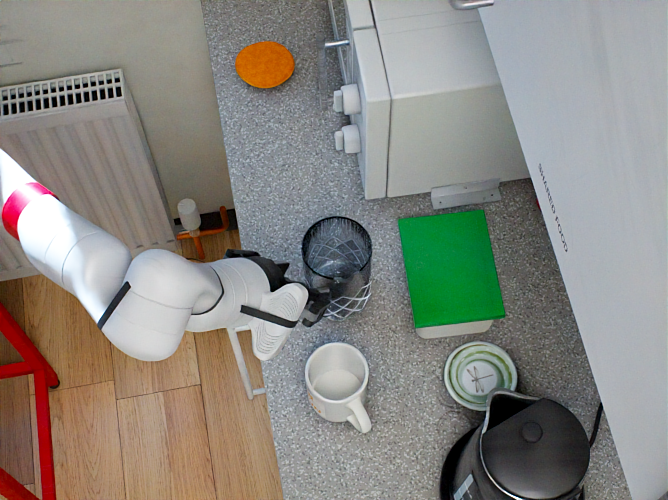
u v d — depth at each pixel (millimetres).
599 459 1353
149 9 1781
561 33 789
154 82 1963
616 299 771
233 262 1107
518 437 1139
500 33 965
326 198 1529
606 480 1341
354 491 1339
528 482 1119
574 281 870
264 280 1124
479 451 1153
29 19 1747
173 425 2319
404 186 1487
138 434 2311
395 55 1310
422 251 1399
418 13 1338
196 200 2382
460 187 1511
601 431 1370
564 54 791
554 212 892
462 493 1240
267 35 1661
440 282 1379
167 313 961
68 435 2312
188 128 2119
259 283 1112
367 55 1313
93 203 2114
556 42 805
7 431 2317
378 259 1484
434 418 1380
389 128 1353
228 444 2298
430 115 1331
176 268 961
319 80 1462
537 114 892
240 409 2333
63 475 2272
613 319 786
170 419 2325
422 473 1348
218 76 1627
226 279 1059
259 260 1154
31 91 1845
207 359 2387
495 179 1507
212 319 1045
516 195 1527
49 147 1911
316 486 1342
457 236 1409
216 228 2459
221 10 1684
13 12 1725
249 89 1615
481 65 1301
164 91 1994
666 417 711
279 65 1611
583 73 755
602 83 720
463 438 1345
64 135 1886
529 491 1116
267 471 2271
